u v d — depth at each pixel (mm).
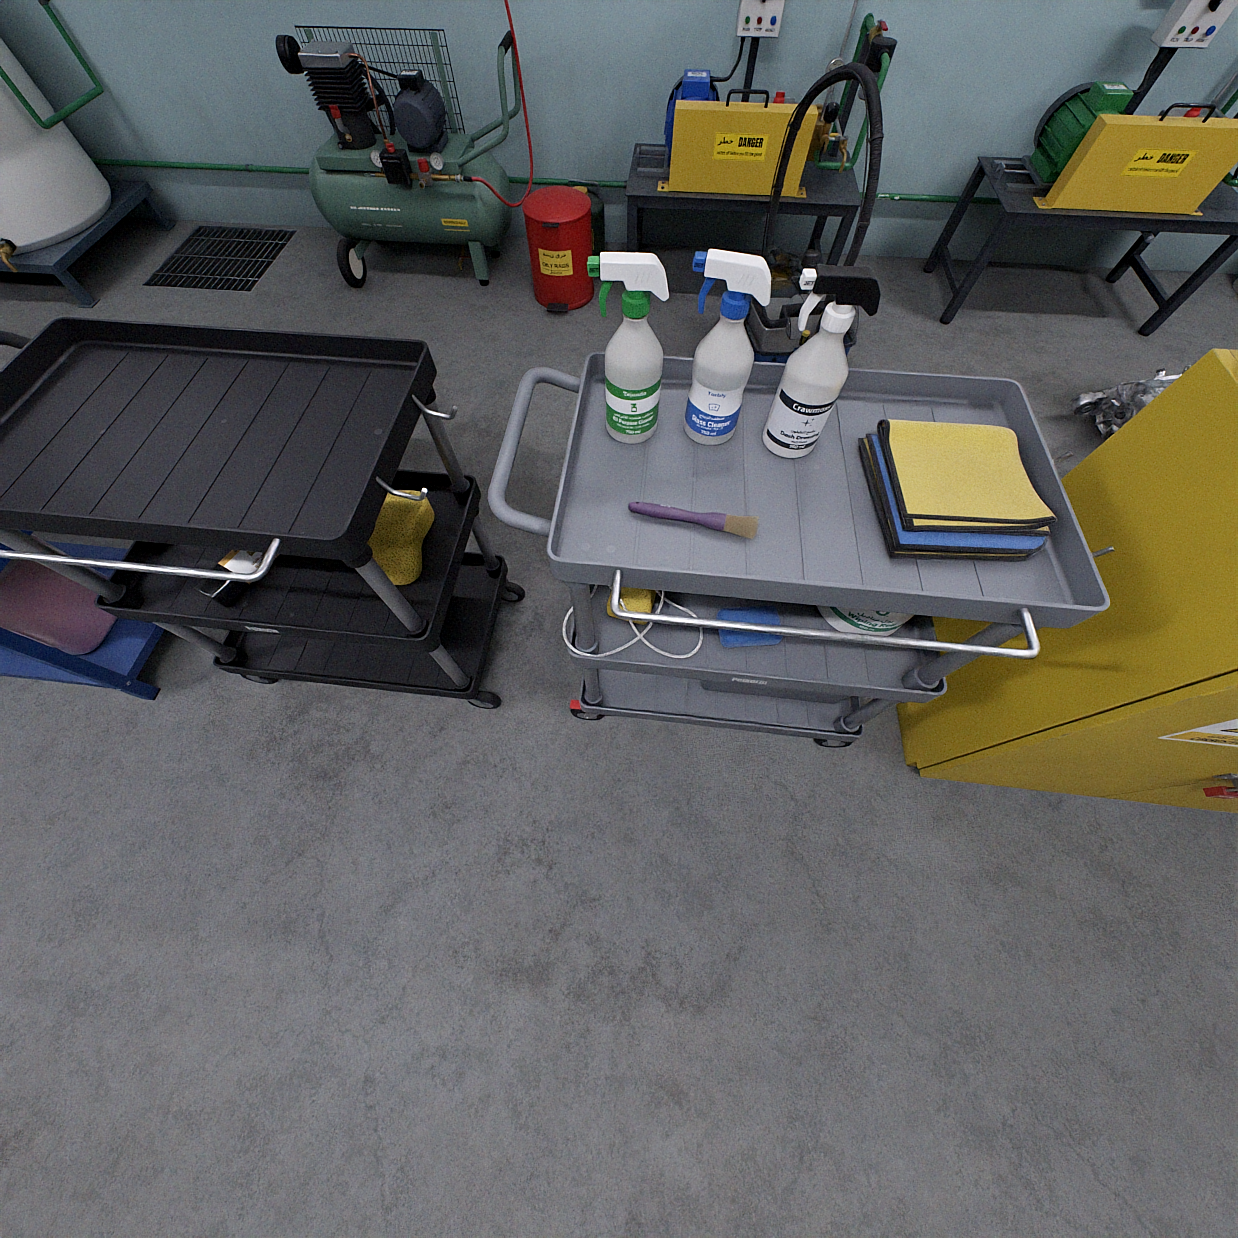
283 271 2564
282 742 1426
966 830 1301
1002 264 2531
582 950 1187
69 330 923
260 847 1298
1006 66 1955
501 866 1272
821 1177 1004
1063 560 680
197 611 1053
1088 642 854
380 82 2208
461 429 2013
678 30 1970
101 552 1599
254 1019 1132
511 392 2114
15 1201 999
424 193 2155
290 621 1039
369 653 1370
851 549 704
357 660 1361
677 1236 968
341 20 2053
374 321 2357
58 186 2253
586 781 1368
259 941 1201
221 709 1474
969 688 1144
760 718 1275
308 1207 991
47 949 1198
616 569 649
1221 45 1848
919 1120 1042
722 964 1171
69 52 2240
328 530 729
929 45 1930
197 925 1218
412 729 1440
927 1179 1001
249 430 828
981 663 1112
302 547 693
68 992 1158
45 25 2170
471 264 2578
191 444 814
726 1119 1046
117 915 1230
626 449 800
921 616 1008
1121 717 787
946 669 854
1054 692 913
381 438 816
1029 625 608
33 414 851
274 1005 1143
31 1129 1049
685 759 1393
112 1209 993
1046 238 2432
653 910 1224
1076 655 875
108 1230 979
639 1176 1007
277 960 1183
